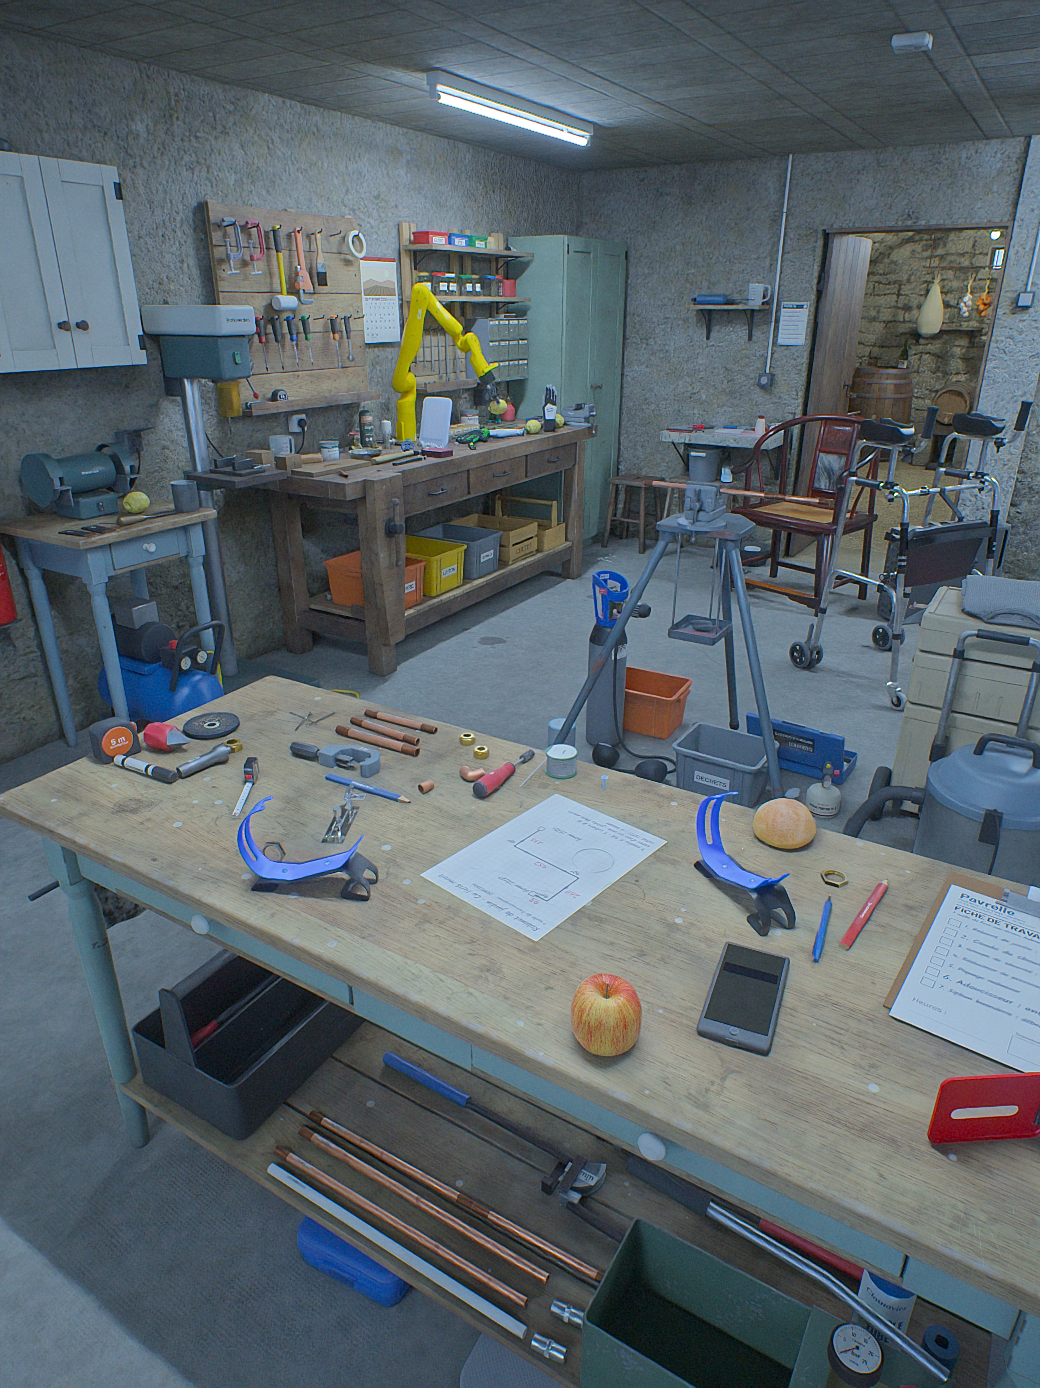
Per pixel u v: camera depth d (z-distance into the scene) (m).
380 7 2.513
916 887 1.192
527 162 5.138
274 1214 1.611
